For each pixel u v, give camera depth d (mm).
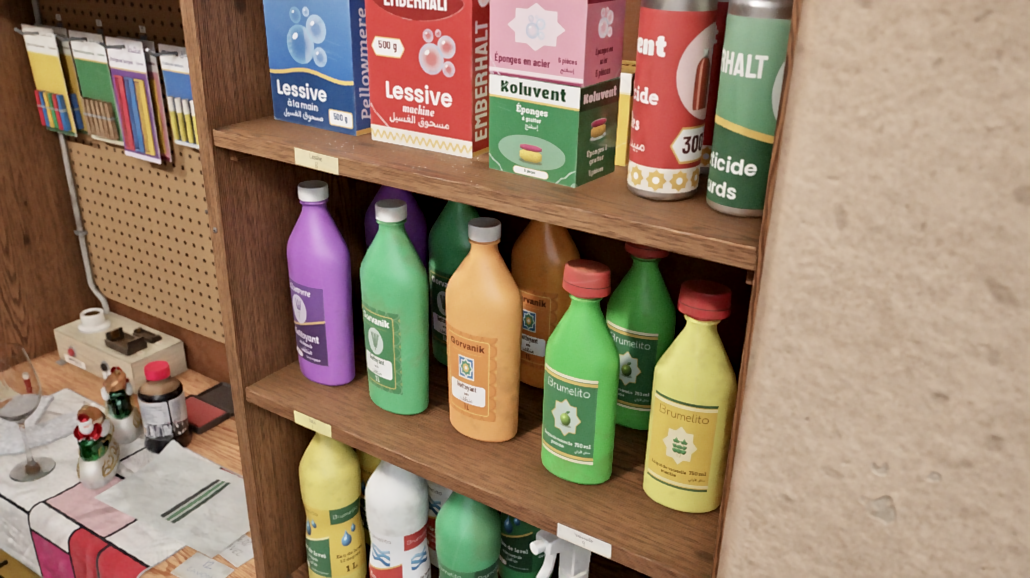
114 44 1483
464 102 842
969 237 436
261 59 985
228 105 962
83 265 1861
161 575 1241
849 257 472
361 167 846
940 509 493
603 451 899
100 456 1409
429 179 804
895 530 512
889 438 495
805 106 459
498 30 770
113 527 1332
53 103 1633
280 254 1083
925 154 434
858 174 455
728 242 662
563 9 727
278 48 954
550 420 908
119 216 1727
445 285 1092
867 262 468
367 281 981
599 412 877
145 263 1733
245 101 980
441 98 854
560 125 765
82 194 1774
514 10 754
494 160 823
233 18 940
